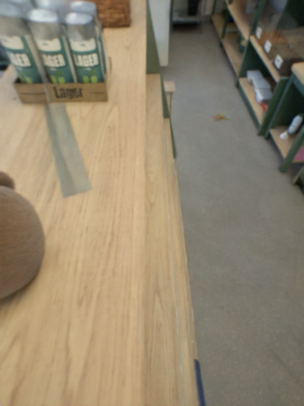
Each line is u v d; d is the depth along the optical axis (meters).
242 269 1.738
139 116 0.561
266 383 1.356
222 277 1.704
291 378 1.374
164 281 0.781
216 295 1.629
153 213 0.948
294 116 2.492
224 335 1.484
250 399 1.319
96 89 0.579
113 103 0.597
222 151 2.528
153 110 1.398
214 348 1.444
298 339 1.475
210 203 2.109
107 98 0.596
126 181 0.435
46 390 0.257
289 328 1.507
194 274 1.720
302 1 2.734
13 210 0.250
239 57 3.628
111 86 0.650
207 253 1.818
